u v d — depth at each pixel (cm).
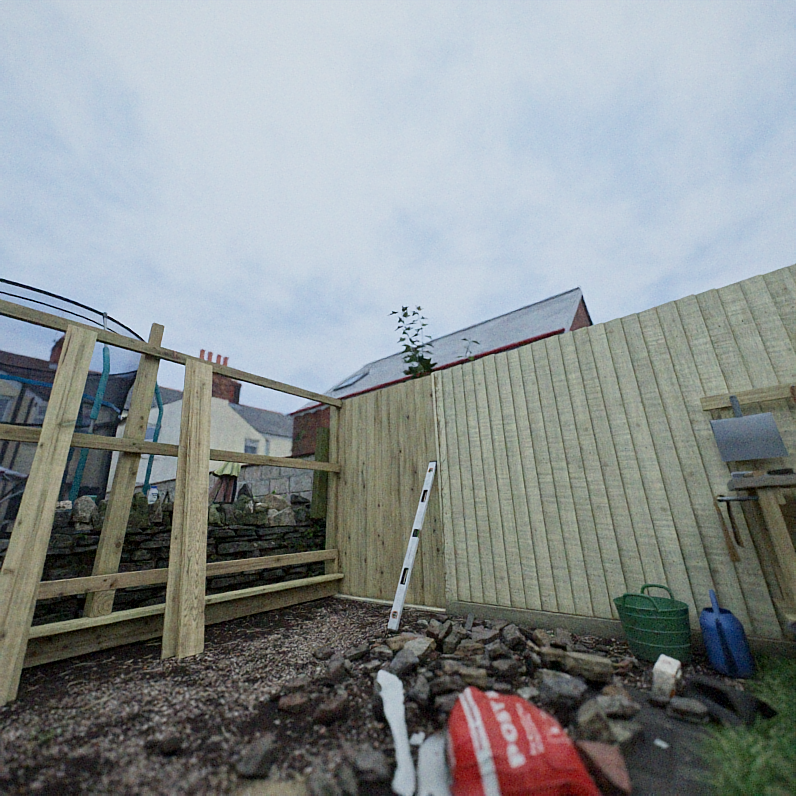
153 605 230.7
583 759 100.6
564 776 86.4
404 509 315.1
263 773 101.2
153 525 261.5
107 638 207.6
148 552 253.9
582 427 240.3
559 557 230.0
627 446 221.7
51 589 194.8
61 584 198.2
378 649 186.2
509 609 238.2
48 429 195.6
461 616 256.3
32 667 186.9
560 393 254.4
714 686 122.5
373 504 338.5
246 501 318.7
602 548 217.7
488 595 251.4
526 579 239.2
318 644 208.5
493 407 283.3
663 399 217.0
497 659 163.9
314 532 369.9
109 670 181.3
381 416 359.4
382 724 125.9
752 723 114.6
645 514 208.2
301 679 154.5
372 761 100.3
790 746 103.1
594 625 208.3
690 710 120.2
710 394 203.9
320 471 372.4
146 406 253.9
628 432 222.9
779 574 163.4
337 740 117.4
